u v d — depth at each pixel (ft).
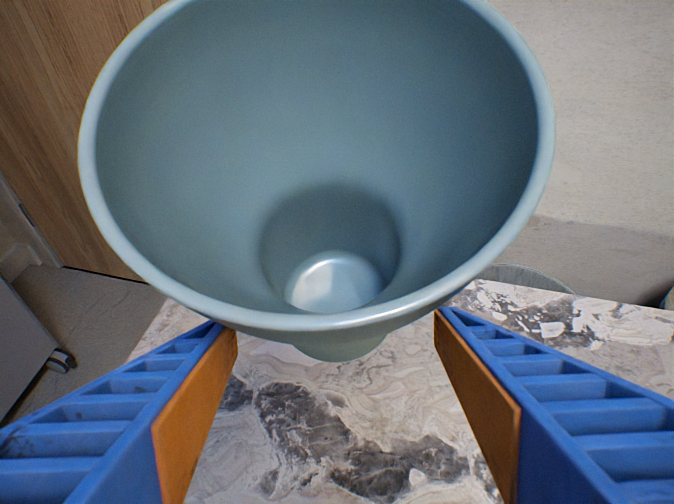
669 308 2.831
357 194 0.529
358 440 1.517
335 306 0.639
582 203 3.094
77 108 3.769
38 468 0.186
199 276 0.365
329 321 0.243
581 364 0.261
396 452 1.484
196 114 0.413
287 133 0.482
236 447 1.522
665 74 2.433
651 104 2.554
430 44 0.387
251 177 0.483
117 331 4.934
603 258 3.354
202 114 0.418
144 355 0.311
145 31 0.345
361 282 0.652
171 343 0.333
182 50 0.376
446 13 0.360
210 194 0.443
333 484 1.428
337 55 0.431
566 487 0.178
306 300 0.645
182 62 0.381
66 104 3.772
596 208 3.091
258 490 1.427
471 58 0.363
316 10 0.400
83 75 3.517
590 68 2.515
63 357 4.496
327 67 0.440
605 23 2.351
